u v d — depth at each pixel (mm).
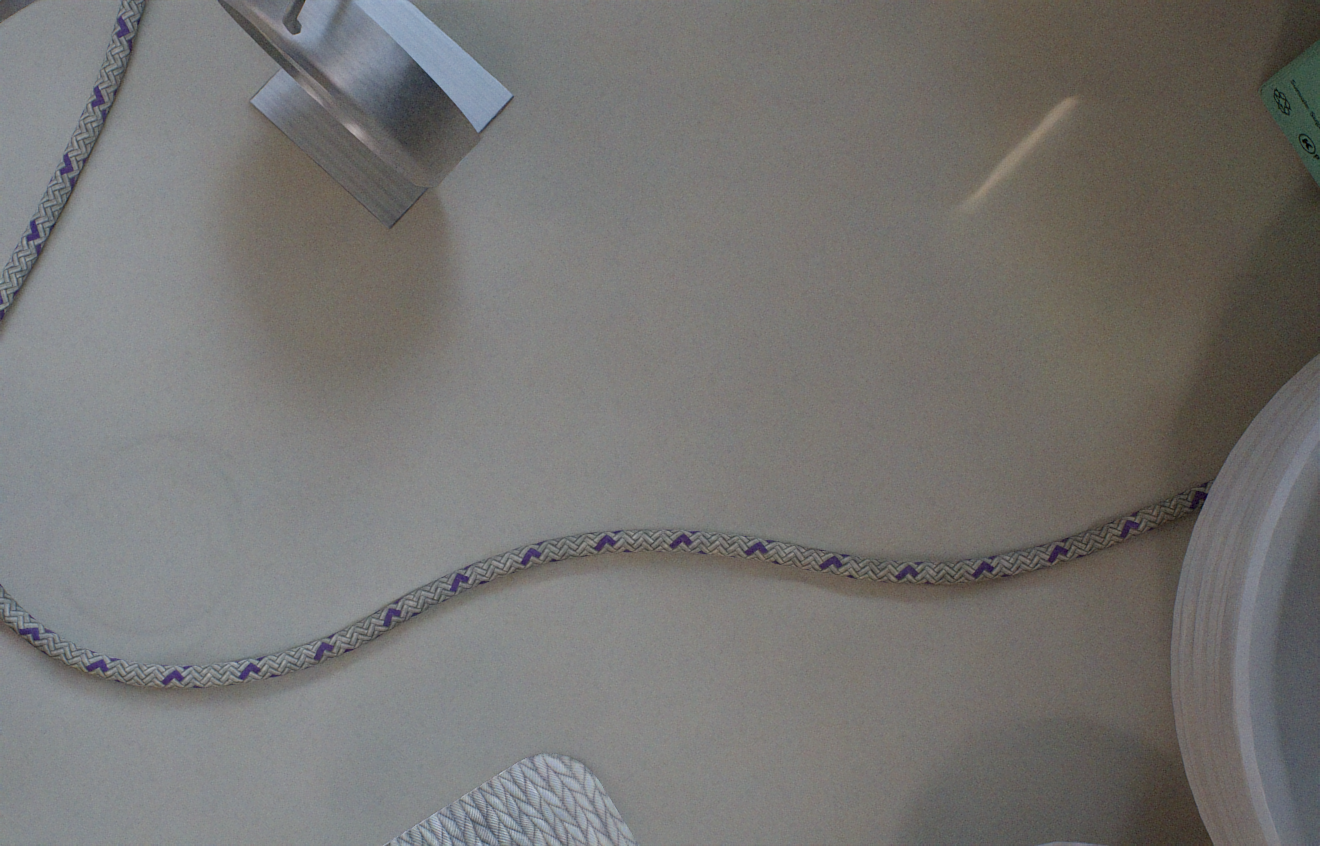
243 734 413
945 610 414
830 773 412
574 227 419
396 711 413
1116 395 416
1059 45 420
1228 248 418
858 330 417
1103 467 415
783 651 414
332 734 413
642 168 419
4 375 418
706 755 413
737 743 413
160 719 414
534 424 417
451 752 413
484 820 408
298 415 417
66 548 416
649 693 413
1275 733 329
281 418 417
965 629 414
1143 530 410
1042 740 412
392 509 416
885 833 411
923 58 420
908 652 413
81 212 420
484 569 410
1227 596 341
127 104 421
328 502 416
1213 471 415
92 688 414
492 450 416
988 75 420
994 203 419
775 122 420
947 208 419
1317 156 406
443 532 415
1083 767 412
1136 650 413
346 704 414
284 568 415
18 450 417
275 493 416
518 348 418
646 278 418
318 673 414
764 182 419
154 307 419
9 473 417
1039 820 411
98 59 422
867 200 419
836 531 415
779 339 417
